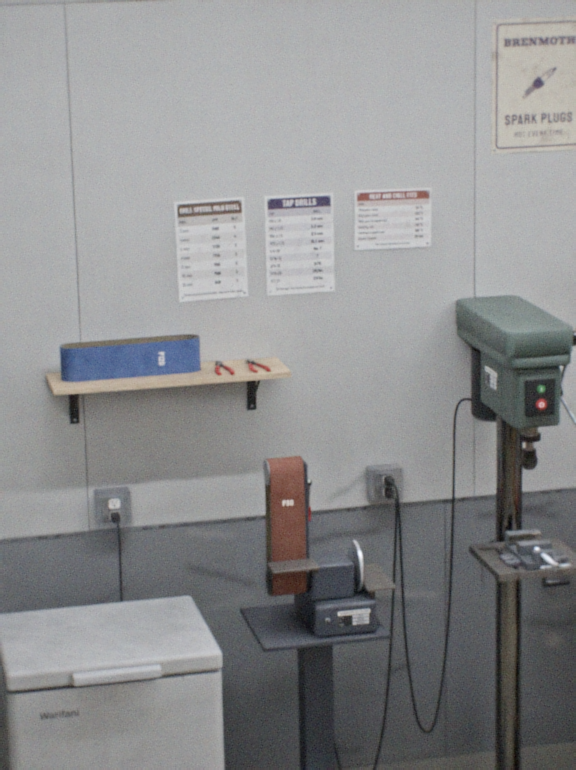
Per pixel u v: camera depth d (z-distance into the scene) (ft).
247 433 20.152
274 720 20.944
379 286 20.108
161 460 20.014
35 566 19.973
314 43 19.392
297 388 20.161
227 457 20.163
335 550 19.631
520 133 20.065
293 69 19.404
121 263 19.462
